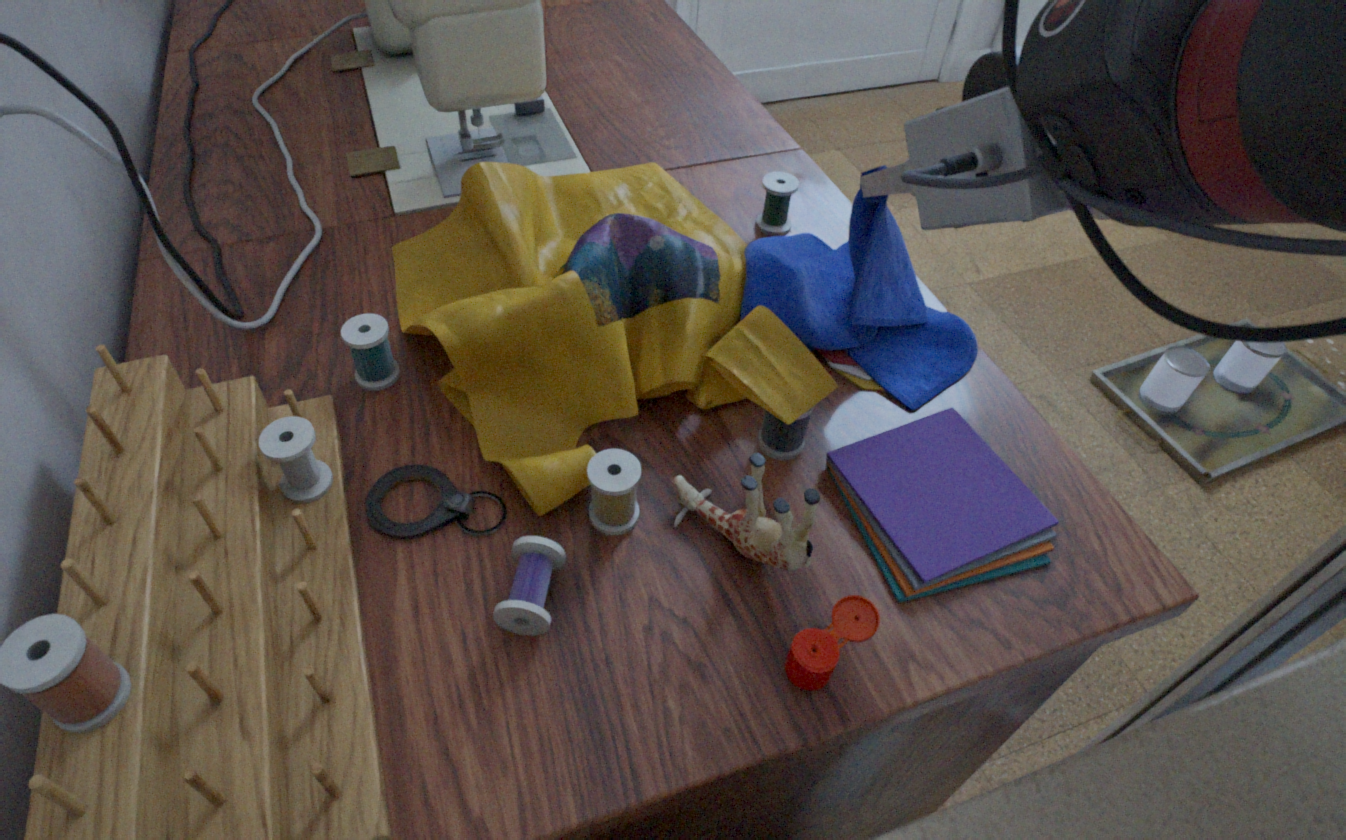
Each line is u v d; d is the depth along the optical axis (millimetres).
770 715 401
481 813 367
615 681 412
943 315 580
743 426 532
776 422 492
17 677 287
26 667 289
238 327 559
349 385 548
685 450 516
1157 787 228
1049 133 302
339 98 822
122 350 614
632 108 820
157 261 634
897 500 476
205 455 450
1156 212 289
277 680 385
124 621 349
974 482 487
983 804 224
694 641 428
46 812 295
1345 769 232
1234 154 240
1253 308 1798
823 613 441
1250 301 1815
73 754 310
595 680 412
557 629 430
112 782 303
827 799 546
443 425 525
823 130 2284
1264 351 1528
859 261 544
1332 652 258
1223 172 248
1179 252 1936
